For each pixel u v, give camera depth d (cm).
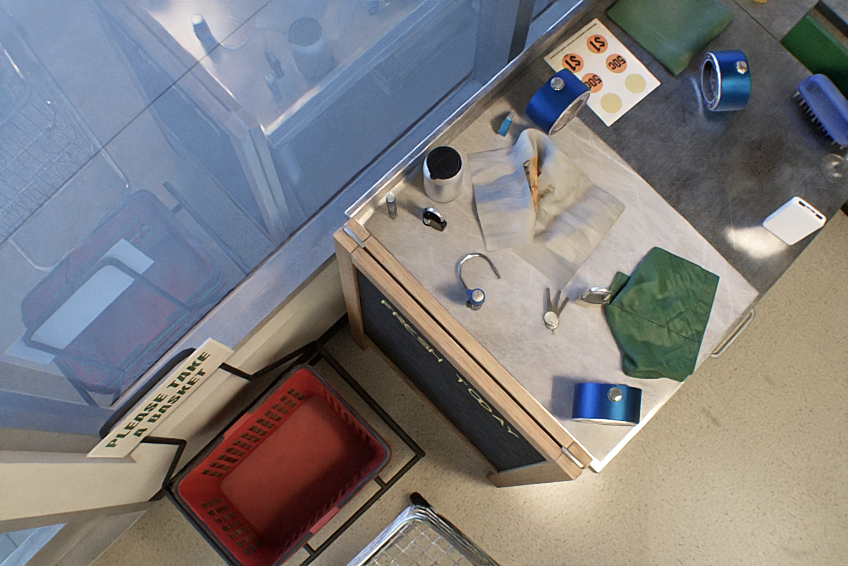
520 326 143.6
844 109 142.6
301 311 186.3
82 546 221.1
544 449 132.8
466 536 208.5
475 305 138.7
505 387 135.0
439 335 136.5
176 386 138.0
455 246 146.4
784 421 226.7
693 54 152.2
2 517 134.1
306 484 204.8
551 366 142.3
